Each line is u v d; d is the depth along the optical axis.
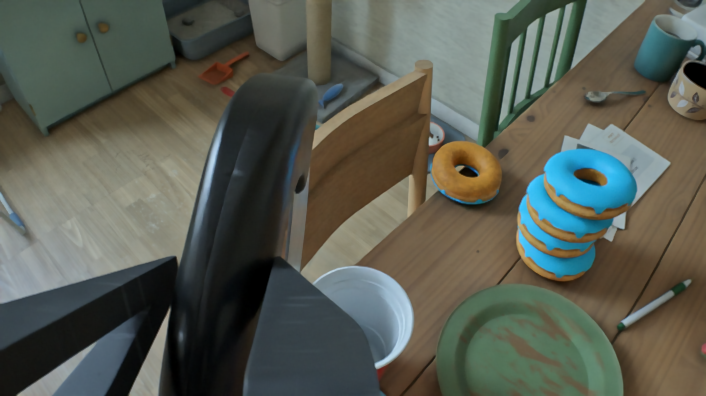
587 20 1.301
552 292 0.560
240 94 0.150
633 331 0.554
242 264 0.127
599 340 0.525
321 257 1.480
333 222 0.735
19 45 1.471
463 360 0.515
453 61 1.712
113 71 1.792
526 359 0.520
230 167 0.133
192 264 0.125
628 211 0.671
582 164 0.538
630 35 0.973
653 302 0.570
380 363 0.395
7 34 1.423
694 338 0.550
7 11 1.385
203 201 0.130
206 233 0.126
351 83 1.964
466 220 0.647
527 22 0.912
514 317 0.551
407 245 0.618
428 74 0.705
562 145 0.744
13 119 1.793
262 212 0.133
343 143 0.657
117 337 0.119
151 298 0.128
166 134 1.776
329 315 0.094
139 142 1.744
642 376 0.519
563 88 0.841
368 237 1.535
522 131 0.764
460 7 1.566
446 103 1.847
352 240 1.525
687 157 0.749
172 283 0.140
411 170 0.833
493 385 0.500
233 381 0.126
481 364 0.514
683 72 0.824
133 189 1.606
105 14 1.642
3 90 1.822
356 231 1.547
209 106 1.883
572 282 0.594
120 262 1.428
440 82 1.810
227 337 0.124
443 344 0.516
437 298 0.572
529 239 0.570
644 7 1.058
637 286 0.594
